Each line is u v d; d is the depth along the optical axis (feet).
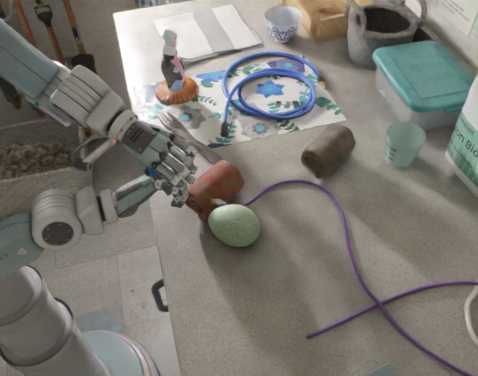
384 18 3.242
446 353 1.869
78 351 3.520
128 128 1.908
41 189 5.867
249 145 2.707
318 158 2.399
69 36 6.000
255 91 3.036
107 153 6.997
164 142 1.855
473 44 2.763
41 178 5.715
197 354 1.903
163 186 1.854
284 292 2.074
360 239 2.247
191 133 2.789
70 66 6.300
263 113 2.821
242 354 1.896
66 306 3.561
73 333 3.357
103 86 1.906
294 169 2.568
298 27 3.544
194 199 2.253
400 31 2.933
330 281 2.102
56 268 5.689
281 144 2.703
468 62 2.838
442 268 2.126
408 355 1.870
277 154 2.650
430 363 1.846
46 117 6.772
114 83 6.661
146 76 3.194
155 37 3.522
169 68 2.846
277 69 3.153
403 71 2.710
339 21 3.342
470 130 2.287
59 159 6.172
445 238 2.233
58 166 6.075
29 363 3.187
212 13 3.704
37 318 2.983
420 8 3.182
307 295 2.060
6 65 2.211
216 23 3.599
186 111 2.927
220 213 2.161
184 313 2.024
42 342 3.135
